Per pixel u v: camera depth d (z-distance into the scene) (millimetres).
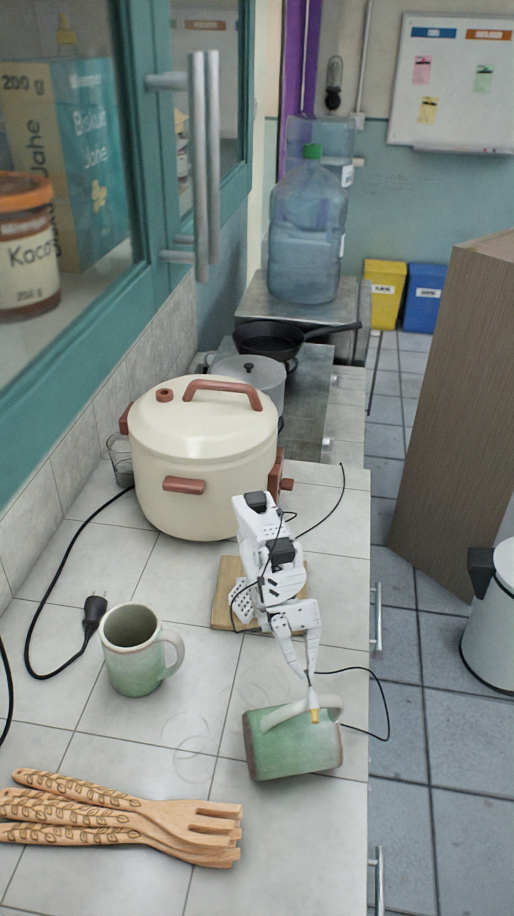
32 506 1005
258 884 660
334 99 3413
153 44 445
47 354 347
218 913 638
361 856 685
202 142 452
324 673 828
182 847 666
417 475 2025
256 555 760
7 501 311
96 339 401
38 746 779
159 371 1642
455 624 2002
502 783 1581
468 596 2058
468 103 3310
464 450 1832
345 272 3995
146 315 498
